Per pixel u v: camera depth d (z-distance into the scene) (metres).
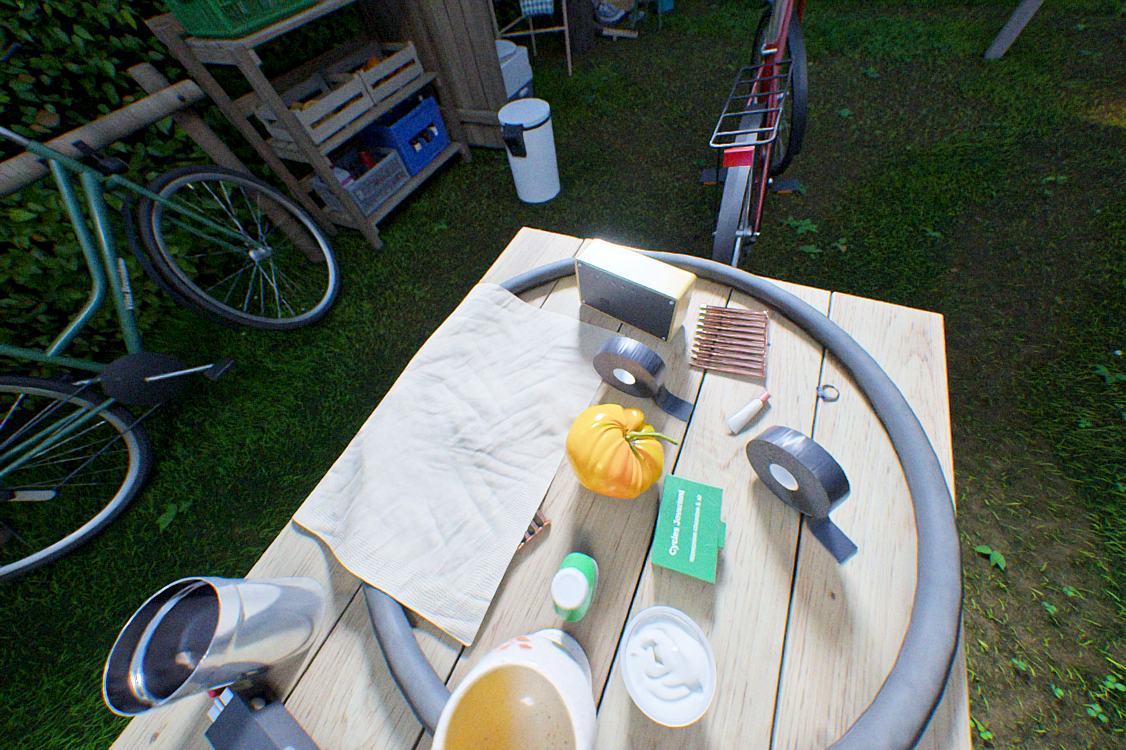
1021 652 0.807
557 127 2.441
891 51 2.482
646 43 3.085
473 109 2.096
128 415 1.205
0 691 0.997
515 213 1.952
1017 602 0.853
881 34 2.611
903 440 0.346
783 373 0.421
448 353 0.473
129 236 1.115
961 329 1.261
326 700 0.304
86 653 1.024
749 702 0.274
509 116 1.635
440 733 0.179
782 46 1.281
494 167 2.247
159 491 1.278
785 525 0.336
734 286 0.487
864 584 0.305
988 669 0.798
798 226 1.641
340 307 1.701
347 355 1.529
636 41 3.149
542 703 0.241
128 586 1.112
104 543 1.197
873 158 1.844
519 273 0.568
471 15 1.689
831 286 1.431
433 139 2.079
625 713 0.279
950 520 0.301
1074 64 2.119
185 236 1.674
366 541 0.345
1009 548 0.911
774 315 0.467
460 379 0.461
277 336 1.643
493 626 0.319
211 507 1.218
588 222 1.835
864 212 1.613
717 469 0.370
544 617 0.319
